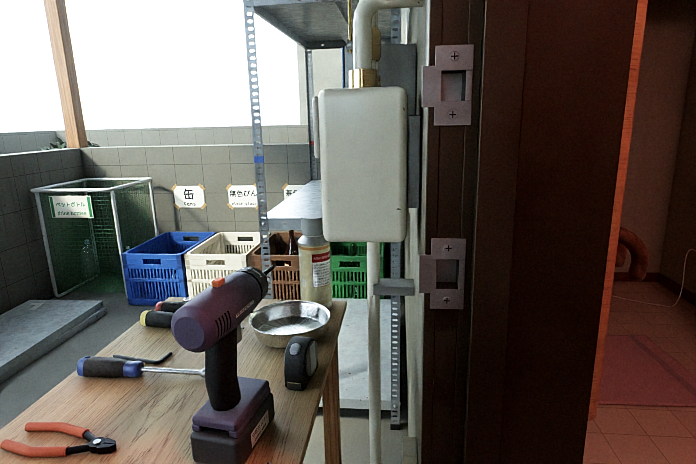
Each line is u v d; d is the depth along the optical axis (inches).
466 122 14.06
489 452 16.33
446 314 15.71
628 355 81.46
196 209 126.12
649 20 102.85
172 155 123.10
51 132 193.67
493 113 13.53
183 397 27.39
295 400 26.84
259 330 34.78
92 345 90.49
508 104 13.42
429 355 16.15
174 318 19.33
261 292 23.67
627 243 28.56
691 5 101.23
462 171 14.51
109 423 25.18
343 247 122.55
